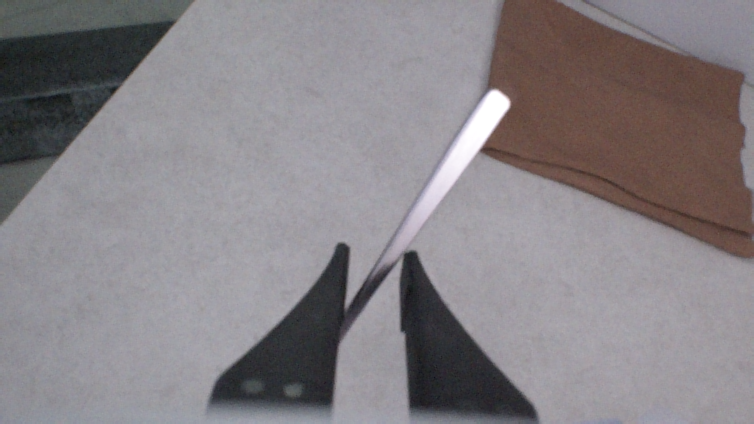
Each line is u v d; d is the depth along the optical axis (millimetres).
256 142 536
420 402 145
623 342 537
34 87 1468
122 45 1588
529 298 534
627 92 652
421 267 197
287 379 137
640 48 705
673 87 696
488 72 646
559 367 511
